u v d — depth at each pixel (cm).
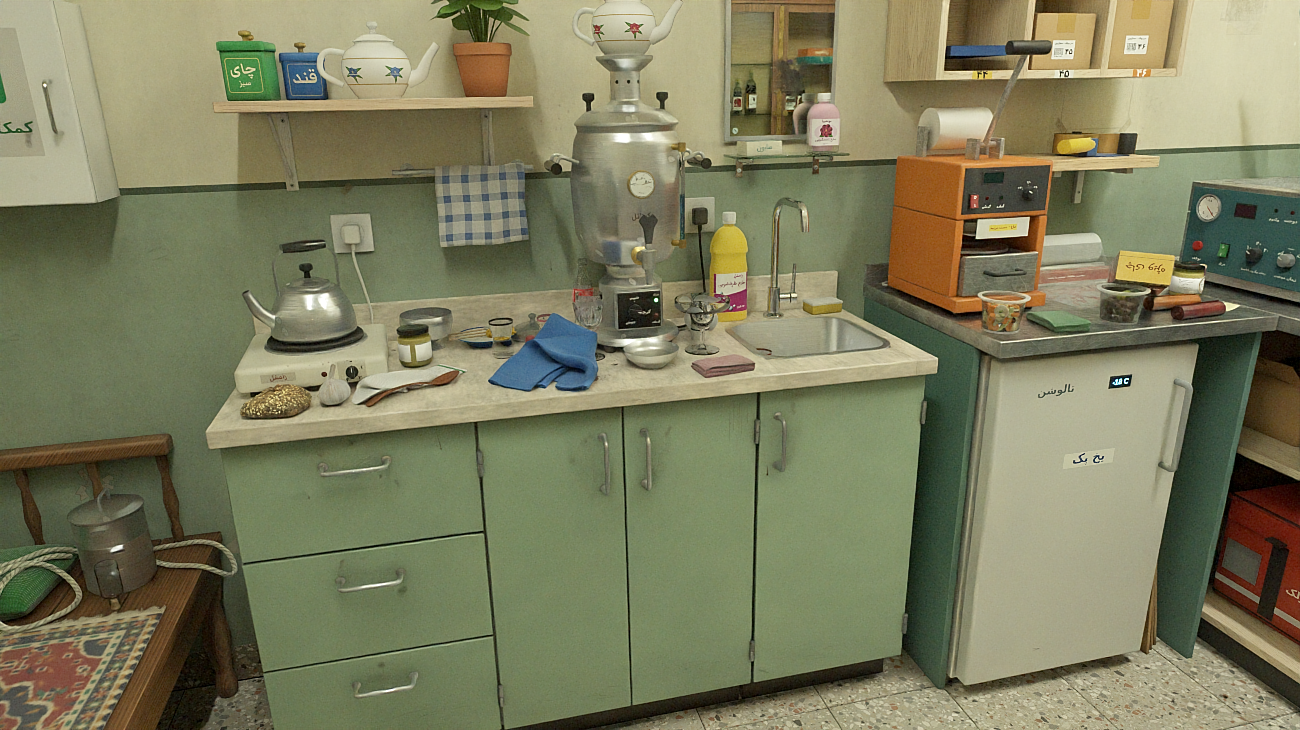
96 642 156.0
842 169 209.2
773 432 172.3
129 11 162.8
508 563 166.2
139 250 175.7
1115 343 173.8
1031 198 181.6
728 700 199.3
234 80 153.4
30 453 177.6
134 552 172.2
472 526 161.9
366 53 157.0
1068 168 199.9
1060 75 190.5
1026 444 179.5
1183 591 210.7
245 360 159.0
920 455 200.4
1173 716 192.7
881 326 212.9
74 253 172.9
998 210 182.5
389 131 180.8
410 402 153.5
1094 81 219.3
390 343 190.8
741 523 177.0
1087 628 200.8
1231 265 203.0
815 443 175.6
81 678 146.3
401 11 174.5
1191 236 213.1
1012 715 193.8
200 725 195.0
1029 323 179.5
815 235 212.7
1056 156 210.6
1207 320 179.5
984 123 193.5
